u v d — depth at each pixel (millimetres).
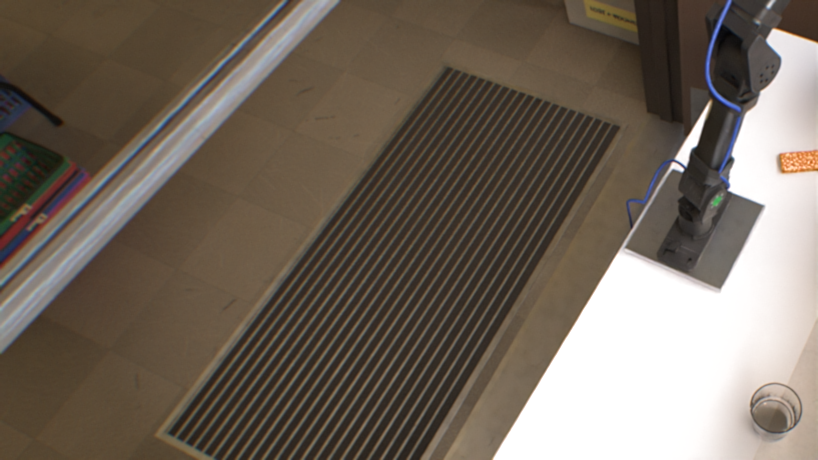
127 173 404
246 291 2222
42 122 2563
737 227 1307
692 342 1227
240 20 2755
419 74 2596
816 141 1406
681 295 1268
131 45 2718
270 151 2465
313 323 2163
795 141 1408
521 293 2179
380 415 2025
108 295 2235
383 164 2418
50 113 2508
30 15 2813
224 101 441
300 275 2239
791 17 1812
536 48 2631
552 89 2540
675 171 1368
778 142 1409
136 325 2184
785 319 1240
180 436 2020
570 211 2304
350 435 2003
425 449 1977
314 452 1985
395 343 2123
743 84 1004
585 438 1160
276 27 451
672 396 1186
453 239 2276
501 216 2308
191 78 2630
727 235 1301
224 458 1986
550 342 2101
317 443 1996
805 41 1524
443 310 2165
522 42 2647
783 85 1473
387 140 2463
